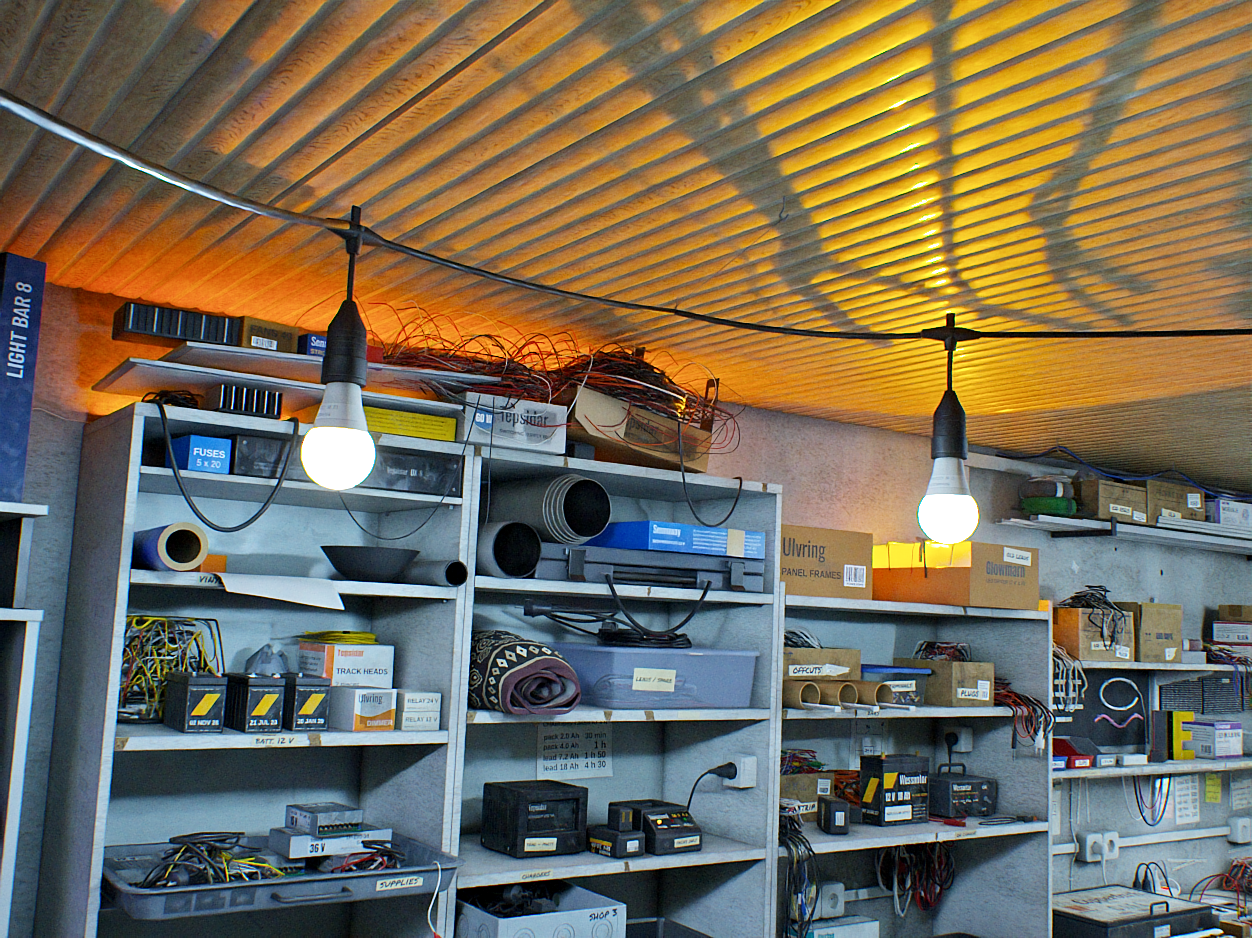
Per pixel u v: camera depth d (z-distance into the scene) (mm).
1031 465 3987
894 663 3317
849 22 1204
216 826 2449
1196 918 3626
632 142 1534
